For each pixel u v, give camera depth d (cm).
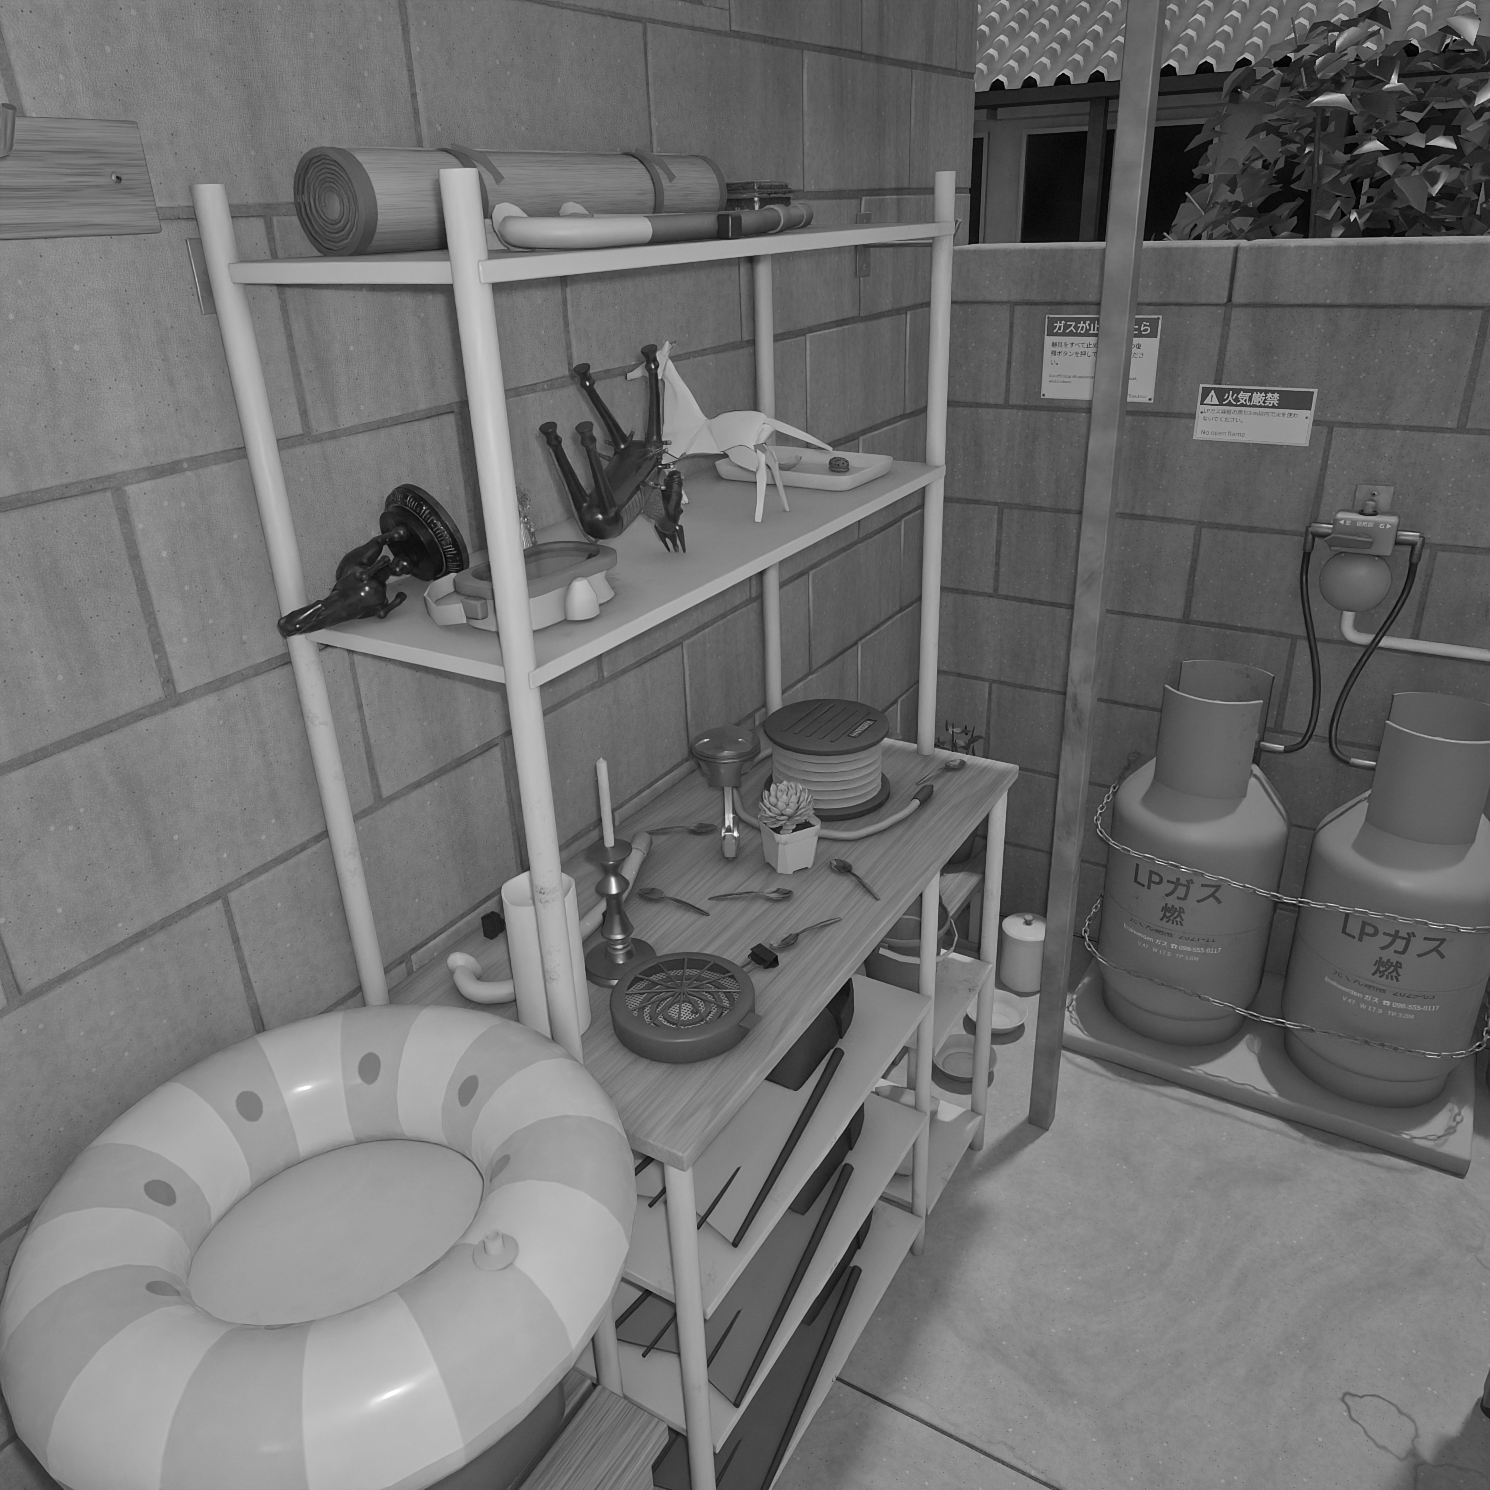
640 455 118.3
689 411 141.3
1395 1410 165.3
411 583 122.0
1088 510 168.7
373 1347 79.5
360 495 117.7
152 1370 78.4
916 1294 185.4
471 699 137.4
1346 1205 198.6
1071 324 221.8
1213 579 226.5
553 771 153.5
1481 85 206.7
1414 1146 205.8
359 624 110.3
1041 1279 187.2
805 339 189.4
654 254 100.8
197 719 106.6
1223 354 211.0
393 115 112.4
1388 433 201.9
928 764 182.6
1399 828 196.0
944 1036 178.3
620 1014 123.1
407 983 135.1
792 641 204.8
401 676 127.2
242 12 97.5
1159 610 234.2
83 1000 102.3
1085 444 229.4
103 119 89.7
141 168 90.9
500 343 130.4
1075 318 221.0
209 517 103.8
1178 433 219.7
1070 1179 205.9
